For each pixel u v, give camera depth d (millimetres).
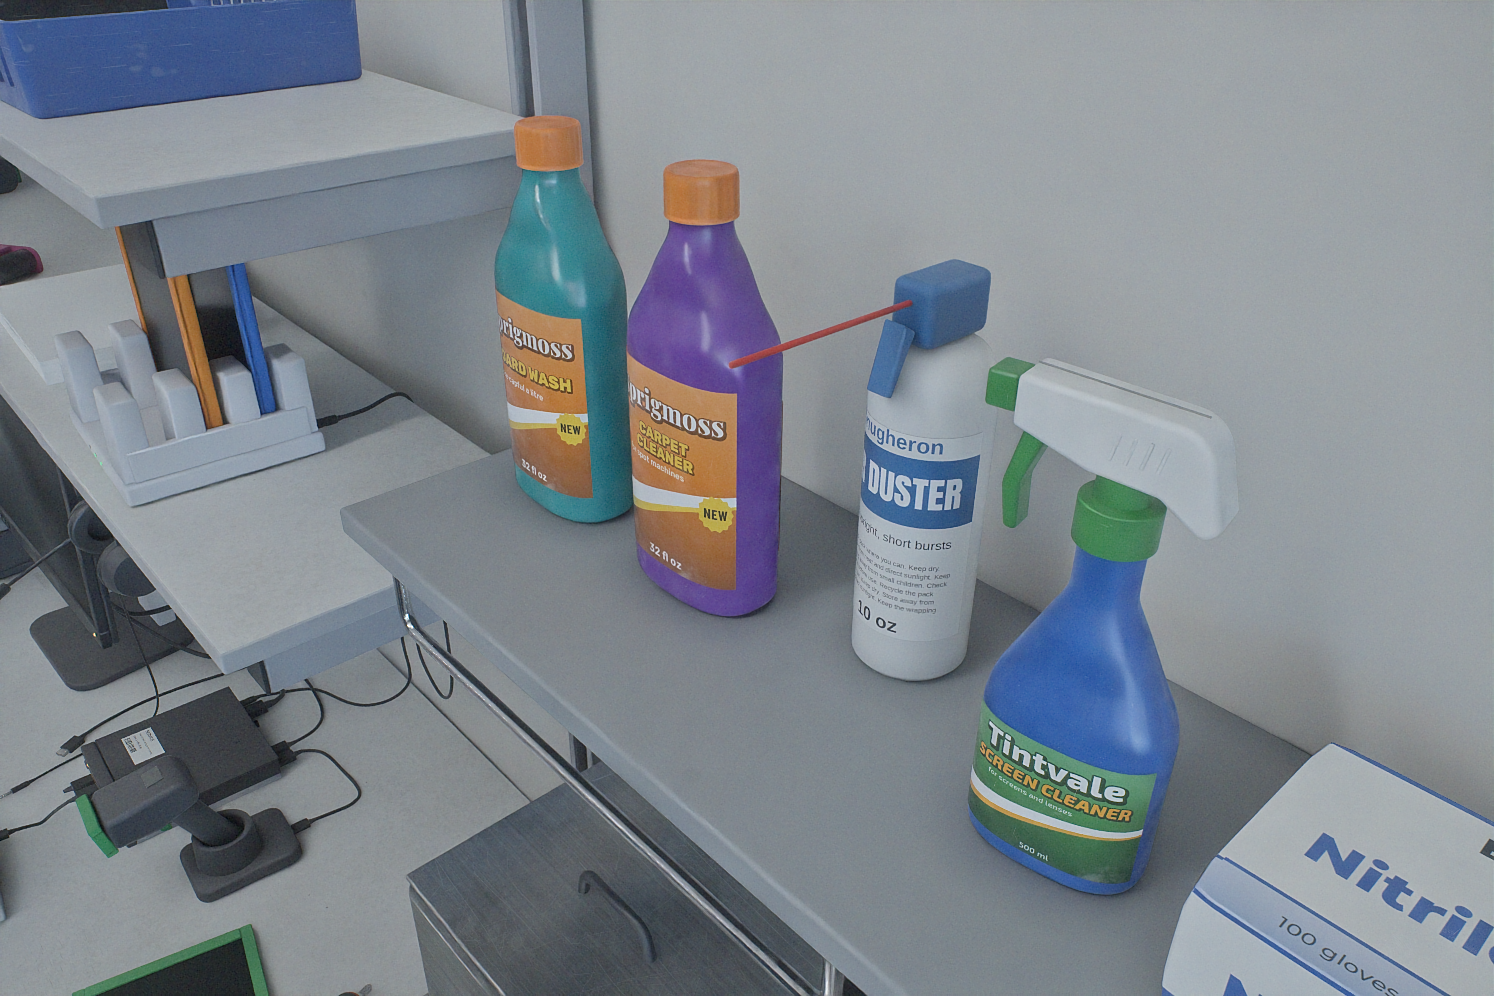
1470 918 405
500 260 706
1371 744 551
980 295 538
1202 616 598
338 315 1358
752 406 598
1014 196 598
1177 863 510
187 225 678
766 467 624
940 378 531
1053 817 481
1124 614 442
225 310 1004
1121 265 565
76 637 1659
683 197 568
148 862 1316
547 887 837
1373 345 489
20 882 1288
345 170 722
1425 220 458
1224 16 489
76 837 1347
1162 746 453
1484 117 431
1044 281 602
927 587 583
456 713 1514
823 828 525
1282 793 459
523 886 837
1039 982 456
